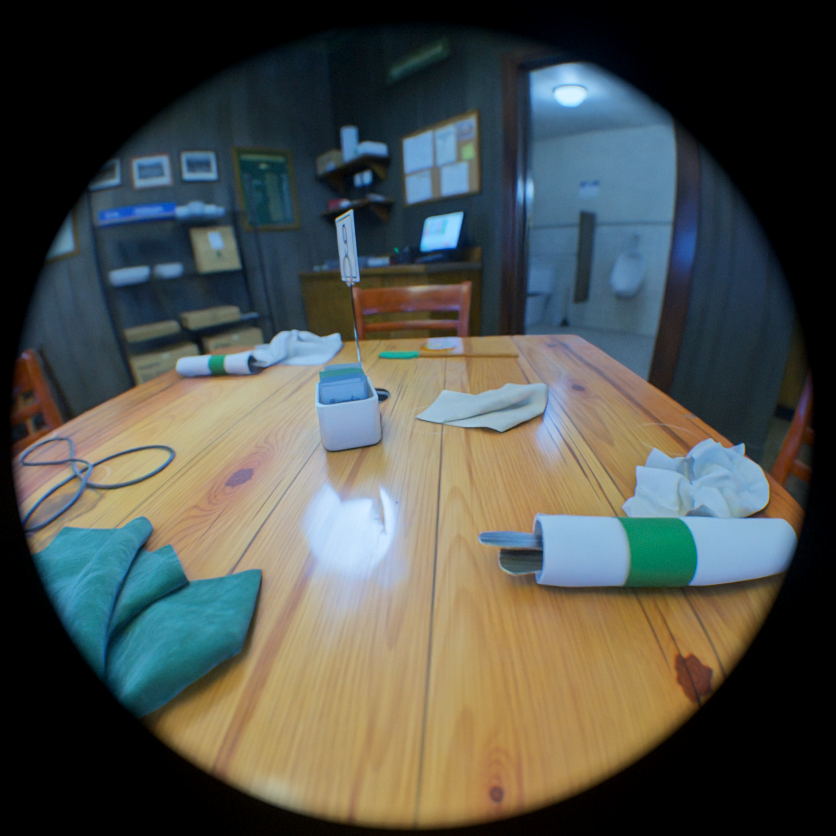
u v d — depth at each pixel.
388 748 0.127
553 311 5.024
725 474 0.235
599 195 4.015
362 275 2.438
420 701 0.145
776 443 1.676
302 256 3.095
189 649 0.149
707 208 1.296
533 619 0.178
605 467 0.302
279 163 2.694
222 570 0.219
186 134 2.175
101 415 0.497
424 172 2.349
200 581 0.204
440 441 0.363
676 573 0.169
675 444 0.329
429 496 0.280
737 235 1.243
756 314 1.295
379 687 0.151
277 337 0.728
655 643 0.157
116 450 0.384
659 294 3.917
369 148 2.389
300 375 0.612
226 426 0.429
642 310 4.126
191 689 0.147
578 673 0.149
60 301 1.987
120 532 0.218
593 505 0.258
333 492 0.292
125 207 1.845
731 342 1.413
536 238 4.830
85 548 0.230
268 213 2.773
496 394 0.423
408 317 2.226
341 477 0.312
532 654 0.161
